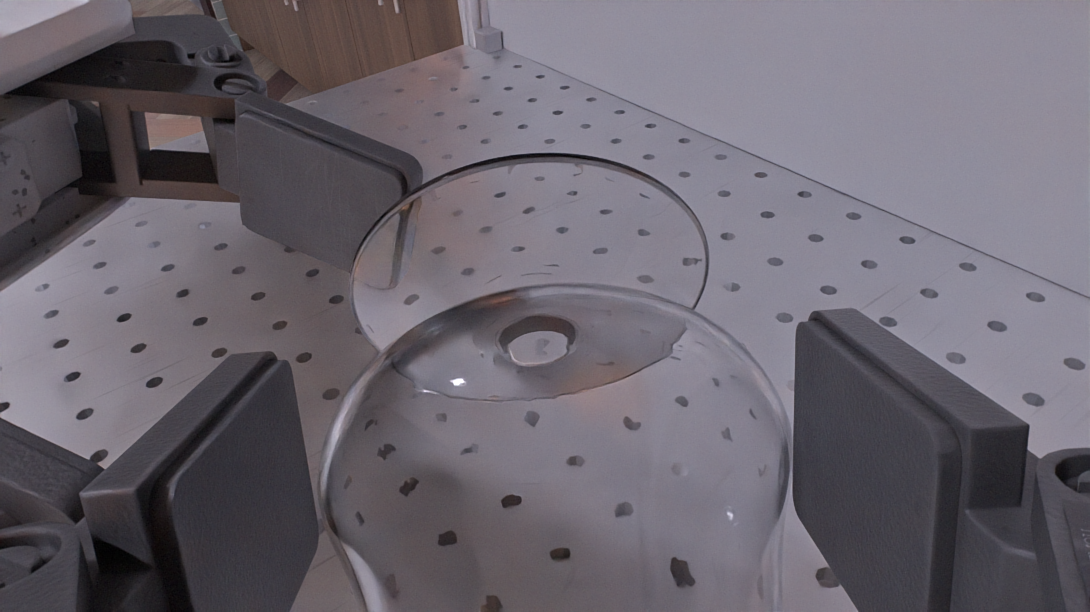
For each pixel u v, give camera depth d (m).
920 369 0.080
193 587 0.073
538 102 0.914
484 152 0.825
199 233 0.745
